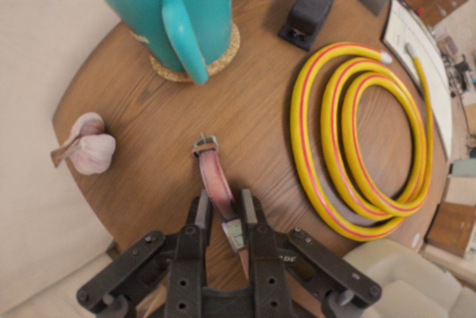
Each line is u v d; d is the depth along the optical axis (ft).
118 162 0.428
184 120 0.427
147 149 0.427
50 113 0.430
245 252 0.390
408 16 0.400
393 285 0.169
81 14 0.246
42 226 0.576
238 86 0.428
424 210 0.393
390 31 0.392
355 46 0.381
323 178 0.414
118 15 0.173
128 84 0.437
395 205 0.325
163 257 0.212
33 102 0.278
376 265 0.273
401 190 0.404
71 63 0.396
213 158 0.367
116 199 0.424
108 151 0.363
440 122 0.368
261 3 0.440
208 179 0.338
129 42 0.445
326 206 0.366
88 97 0.441
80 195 1.027
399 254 0.250
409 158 0.407
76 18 0.238
